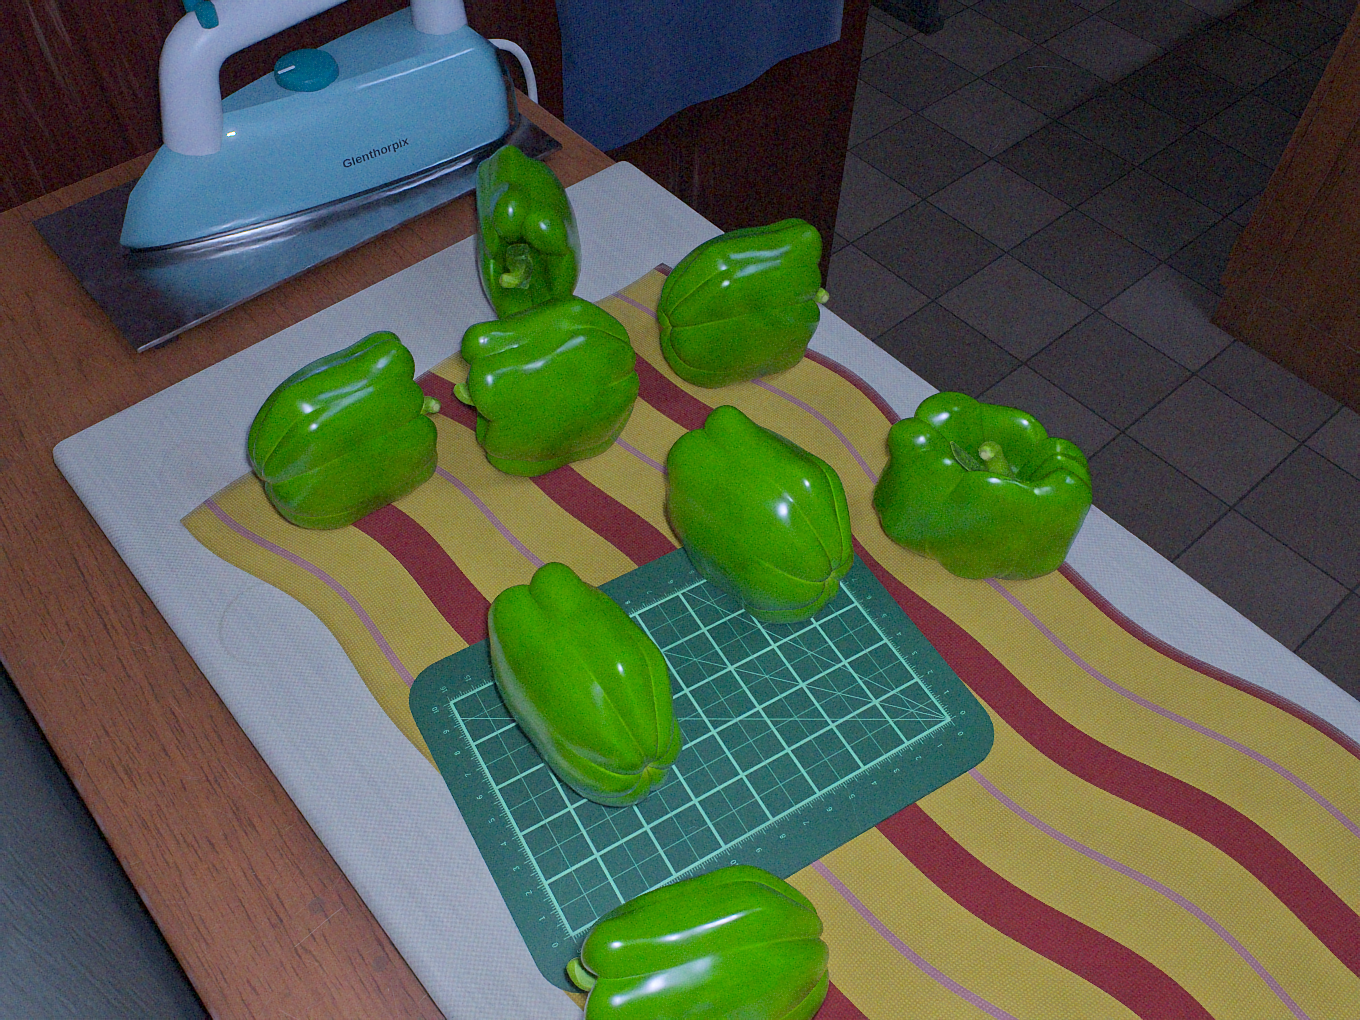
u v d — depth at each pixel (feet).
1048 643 1.937
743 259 2.033
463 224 2.685
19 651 1.979
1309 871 1.707
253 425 1.869
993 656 1.921
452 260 2.499
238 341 2.441
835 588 1.833
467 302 2.420
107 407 2.321
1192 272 6.892
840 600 1.969
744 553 1.763
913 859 1.708
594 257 2.513
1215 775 1.798
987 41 8.392
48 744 2.194
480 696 1.847
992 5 8.696
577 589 1.593
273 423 1.819
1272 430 6.134
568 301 1.942
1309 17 8.669
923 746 1.807
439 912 1.651
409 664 1.891
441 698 1.843
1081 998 1.593
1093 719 1.853
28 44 2.645
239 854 1.771
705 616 1.945
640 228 2.575
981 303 6.696
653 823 1.723
